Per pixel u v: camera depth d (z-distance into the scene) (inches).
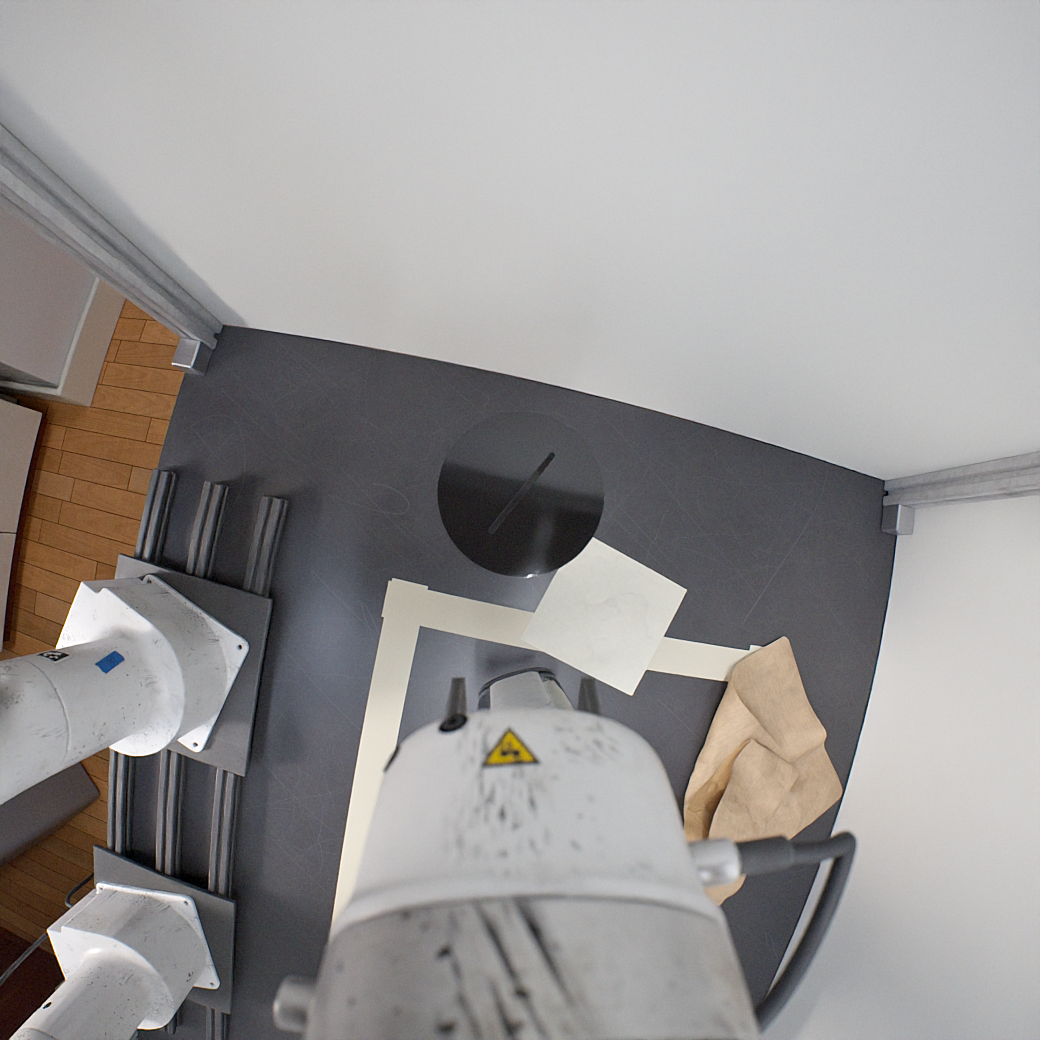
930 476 15.83
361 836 16.07
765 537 17.97
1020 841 9.24
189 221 10.06
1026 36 2.62
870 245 6.73
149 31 4.63
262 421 17.10
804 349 10.81
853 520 18.31
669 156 6.35
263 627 15.52
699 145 5.97
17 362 34.96
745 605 17.70
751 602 17.73
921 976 10.18
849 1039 11.30
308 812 16.02
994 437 11.47
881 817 14.89
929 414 11.70
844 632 17.90
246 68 5.52
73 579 44.25
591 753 3.83
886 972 11.49
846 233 6.69
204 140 7.16
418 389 17.56
